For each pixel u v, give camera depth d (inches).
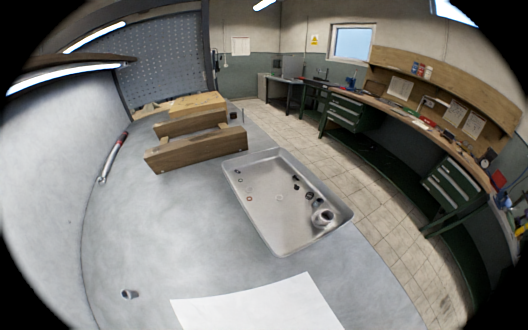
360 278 6.60
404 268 27.24
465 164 18.35
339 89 55.15
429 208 37.33
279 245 8.94
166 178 13.35
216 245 8.85
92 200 10.14
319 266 7.72
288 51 96.51
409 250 31.99
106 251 6.57
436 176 29.31
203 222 10.15
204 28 17.29
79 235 6.32
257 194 12.18
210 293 6.09
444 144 23.94
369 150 64.62
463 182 19.82
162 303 4.72
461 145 25.81
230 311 5.18
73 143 8.54
